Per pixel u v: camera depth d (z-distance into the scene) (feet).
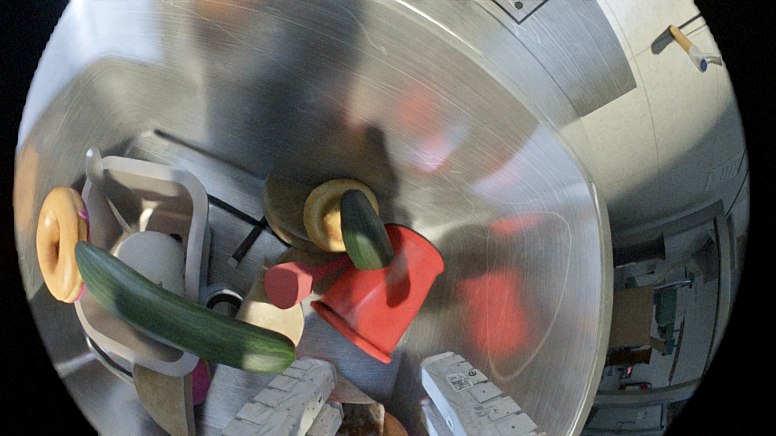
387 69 0.315
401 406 0.701
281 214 0.705
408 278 0.604
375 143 0.505
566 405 0.236
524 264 0.558
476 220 0.741
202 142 0.661
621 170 0.902
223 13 0.222
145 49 0.248
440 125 0.406
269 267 0.594
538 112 0.329
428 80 0.318
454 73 0.294
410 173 0.594
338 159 0.605
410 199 0.746
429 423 0.233
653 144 0.600
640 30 0.241
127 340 0.245
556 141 0.345
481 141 0.415
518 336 0.470
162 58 0.289
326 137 0.519
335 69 0.331
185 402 0.304
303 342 0.735
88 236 0.232
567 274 0.421
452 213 0.779
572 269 0.413
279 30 0.264
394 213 0.904
